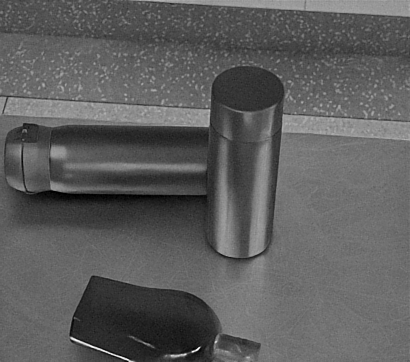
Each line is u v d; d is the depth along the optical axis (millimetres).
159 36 2763
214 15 2705
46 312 1031
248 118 952
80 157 1087
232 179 1006
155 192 1113
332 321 1031
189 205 1133
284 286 1059
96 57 2730
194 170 1093
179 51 2754
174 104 2612
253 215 1039
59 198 1136
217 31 2739
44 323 1022
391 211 1133
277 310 1039
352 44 2738
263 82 976
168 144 1094
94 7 2714
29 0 2713
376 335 1020
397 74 2708
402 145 1203
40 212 1121
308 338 1016
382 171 1174
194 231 1107
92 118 2570
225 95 962
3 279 1058
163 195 1142
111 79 2671
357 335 1020
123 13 2720
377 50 2746
